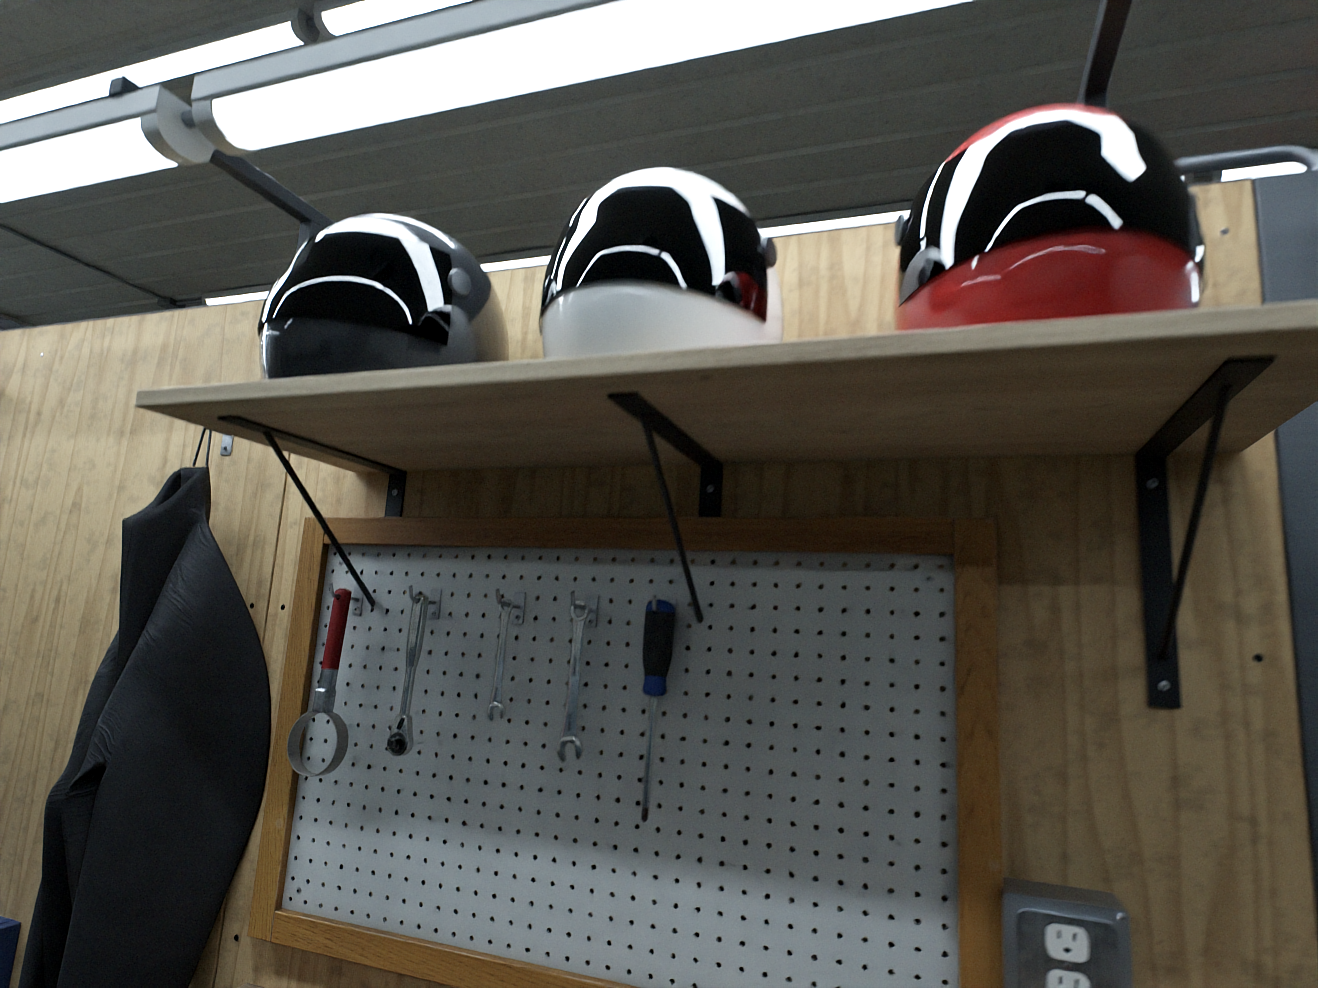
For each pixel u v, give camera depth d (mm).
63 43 2581
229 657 1123
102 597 1285
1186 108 2593
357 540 1088
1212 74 2438
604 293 681
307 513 1172
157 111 988
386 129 2940
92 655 1268
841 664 851
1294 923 700
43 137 1059
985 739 780
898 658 833
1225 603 762
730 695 908
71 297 4733
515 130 2903
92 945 978
